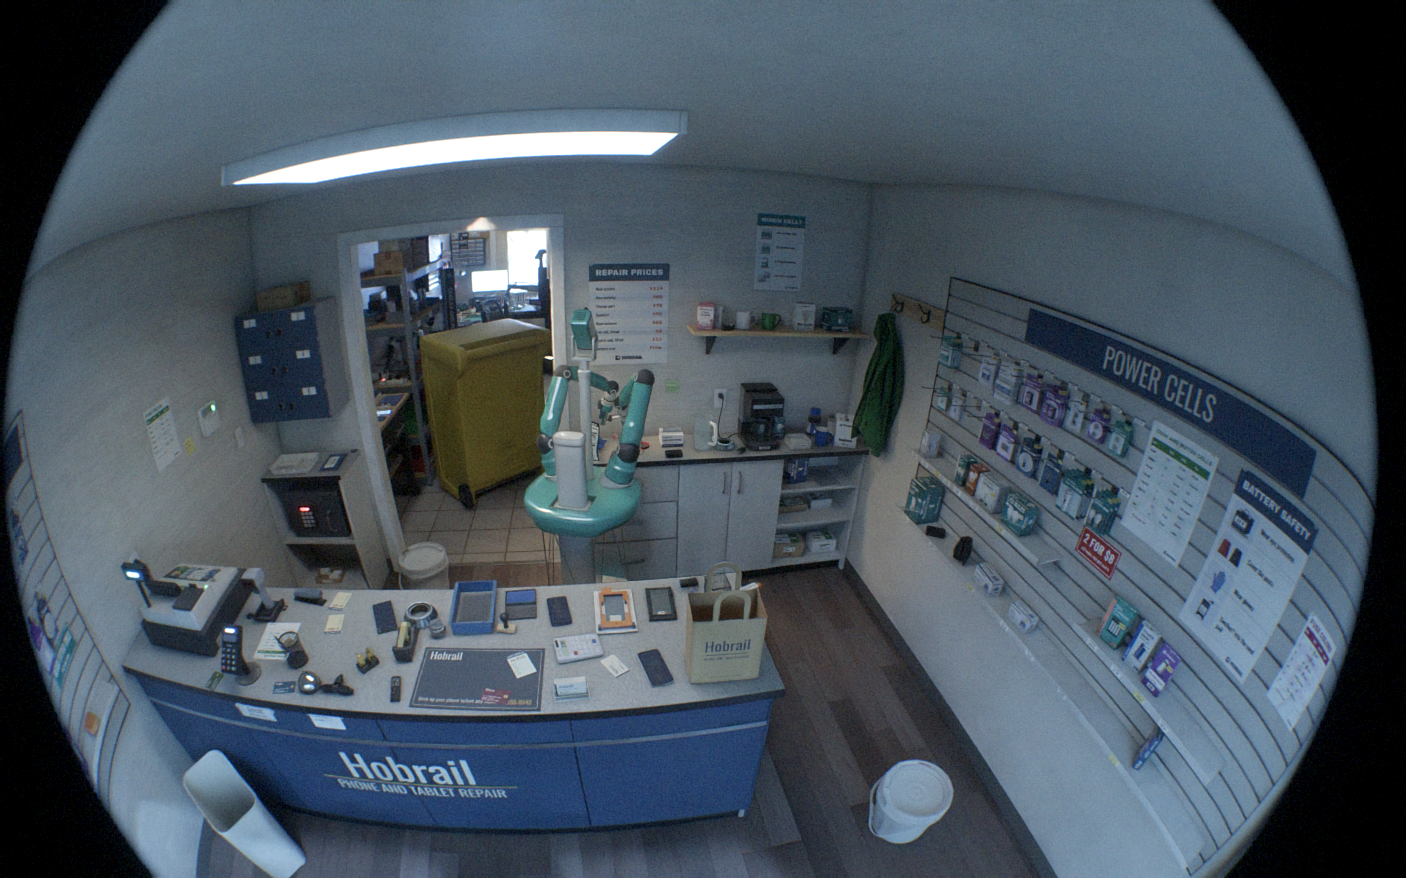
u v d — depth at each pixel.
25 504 0.583
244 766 1.423
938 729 2.351
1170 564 1.199
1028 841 1.617
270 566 2.581
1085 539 1.580
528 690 1.490
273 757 1.413
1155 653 1.212
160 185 0.793
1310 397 0.663
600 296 2.902
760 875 1.707
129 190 0.650
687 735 1.615
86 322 1.014
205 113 0.468
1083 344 1.546
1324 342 0.572
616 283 2.889
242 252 2.239
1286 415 0.767
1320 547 0.597
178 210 1.378
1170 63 0.265
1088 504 1.573
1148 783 1.032
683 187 2.739
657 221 2.792
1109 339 1.425
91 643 0.911
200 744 1.348
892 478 2.969
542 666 1.584
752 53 0.650
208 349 2.012
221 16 0.212
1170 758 1.030
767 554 3.411
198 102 0.406
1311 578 0.618
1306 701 0.481
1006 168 1.351
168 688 1.215
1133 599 1.341
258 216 2.275
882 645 2.937
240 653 1.264
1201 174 0.579
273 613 1.579
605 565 3.224
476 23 0.478
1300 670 0.571
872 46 0.550
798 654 2.888
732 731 1.653
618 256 2.833
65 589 0.811
